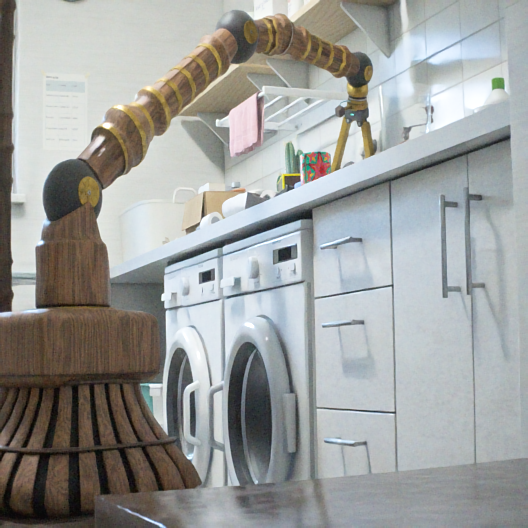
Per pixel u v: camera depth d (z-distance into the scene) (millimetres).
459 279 1890
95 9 4684
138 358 2395
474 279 1843
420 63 3151
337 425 2377
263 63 3964
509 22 1525
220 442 3106
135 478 2262
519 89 1504
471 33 2877
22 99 4530
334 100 3702
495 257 1780
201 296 3264
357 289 2285
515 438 1717
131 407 2359
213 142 4864
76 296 2348
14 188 4597
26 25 4556
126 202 4685
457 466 1305
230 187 4152
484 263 1812
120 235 4665
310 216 2674
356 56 3243
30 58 4555
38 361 2209
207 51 2759
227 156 4827
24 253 4493
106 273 2414
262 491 1130
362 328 2261
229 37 2810
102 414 2285
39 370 2208
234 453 2895
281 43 2961
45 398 2249
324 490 1121
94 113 4653
